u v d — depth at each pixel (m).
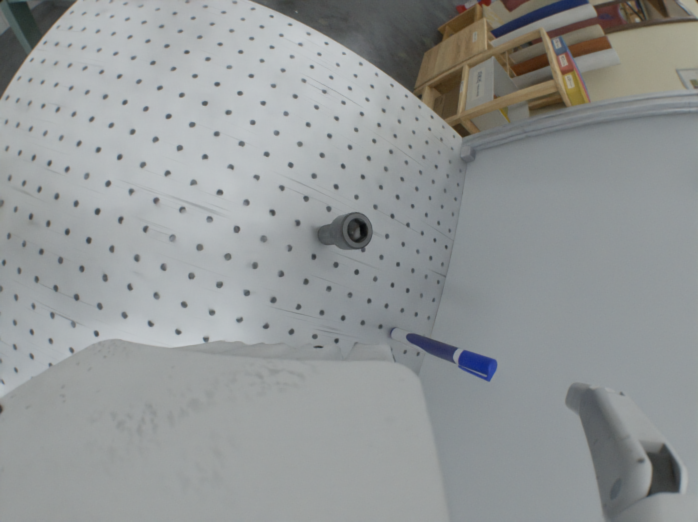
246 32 0.191
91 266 0.148
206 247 0.202
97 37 0.105
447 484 0.231
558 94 0.865
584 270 0.190
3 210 0.085
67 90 0.105
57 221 0.126
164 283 0.184
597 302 0.172
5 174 0.080
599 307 0.169
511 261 0.269
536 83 0.885
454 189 0.353
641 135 0.133
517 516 0.148
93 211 0.146
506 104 0.706
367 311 0.287
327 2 0.953
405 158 0.303
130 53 0.134
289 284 0.241
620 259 0.158
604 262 0.173
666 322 0.104
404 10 1.229
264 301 0.230
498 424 0.218
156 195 0.175
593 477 0.110
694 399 0.056
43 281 0.120
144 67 0.146
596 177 0.188
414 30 1.276
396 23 1.196
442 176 0.339
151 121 0.163
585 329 0.176
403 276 0.310
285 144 0.229
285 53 0.216
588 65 0.596
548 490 0.139
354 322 0.279
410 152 0.307
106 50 0.117
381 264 0.293
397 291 0.307
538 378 0.202
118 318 0.163
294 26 0.216
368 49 1.105
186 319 0.195
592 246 0.187
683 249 0.096
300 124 0.234
